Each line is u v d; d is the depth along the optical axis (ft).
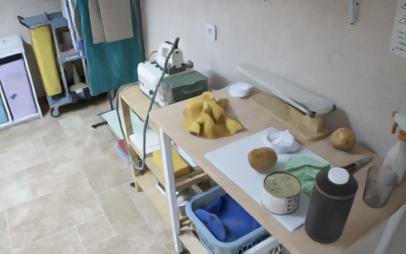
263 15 4.380
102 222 6.626
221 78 5.805
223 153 3.584
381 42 3.028
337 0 3.303
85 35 7.269
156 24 7.385
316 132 3.774
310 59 3.934
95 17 7.037
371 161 3.351
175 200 5.241
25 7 9.705
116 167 8.166
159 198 6.536
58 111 10.421
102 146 8.965
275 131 3.732
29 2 9.704
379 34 3.017
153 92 5.433
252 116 4.236
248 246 5.012
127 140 6.644
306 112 3.618
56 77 9.911
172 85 5.021
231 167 3.378
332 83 3.759
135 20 7.797
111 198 7.230
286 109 4.264
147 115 5.058
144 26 8.015
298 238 2.578
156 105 5.581
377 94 3.267
